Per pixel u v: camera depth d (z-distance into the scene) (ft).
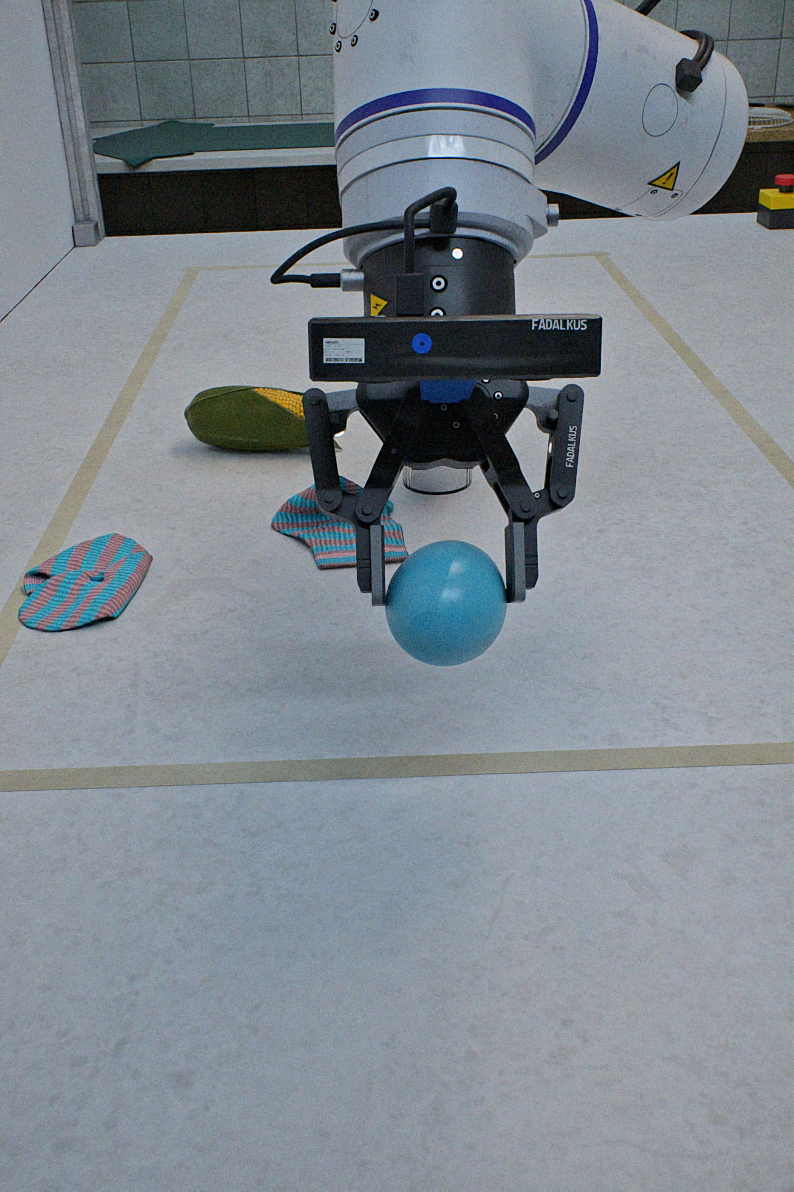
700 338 4.660
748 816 2.059
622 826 2.045
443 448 1.851
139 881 1.958
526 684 2.458
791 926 1.823
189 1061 1.630
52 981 1.768
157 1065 1.626
